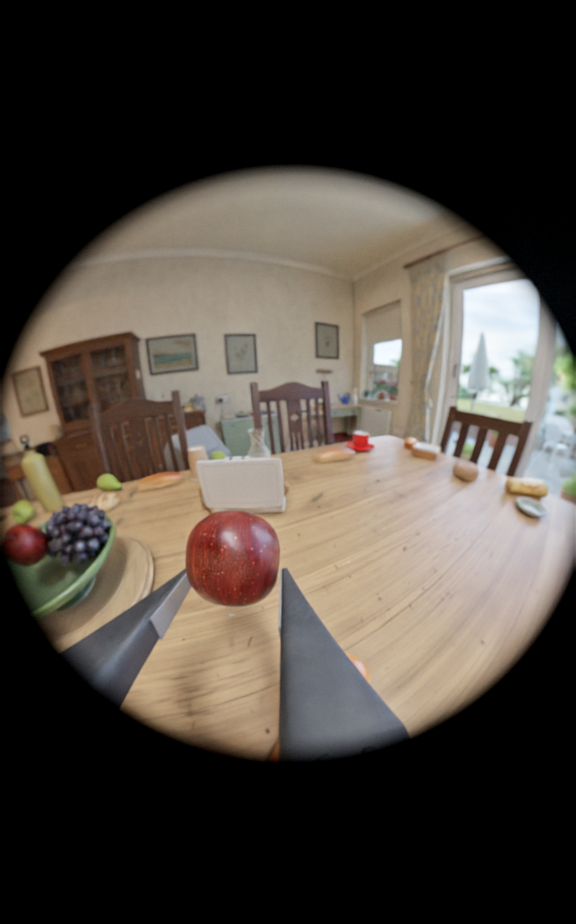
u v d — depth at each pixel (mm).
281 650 61
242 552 99
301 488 605
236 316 2119
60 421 1436
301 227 1398
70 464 1507
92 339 1319
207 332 2063
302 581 303
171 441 767
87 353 1364
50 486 449
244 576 95
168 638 199
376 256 1821
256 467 432
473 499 472
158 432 737
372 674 160
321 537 402
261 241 1607
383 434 2703
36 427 1483
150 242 1249
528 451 1241
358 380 3052
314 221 1303
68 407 1577
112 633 57
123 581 253
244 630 224
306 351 2658
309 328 2541
